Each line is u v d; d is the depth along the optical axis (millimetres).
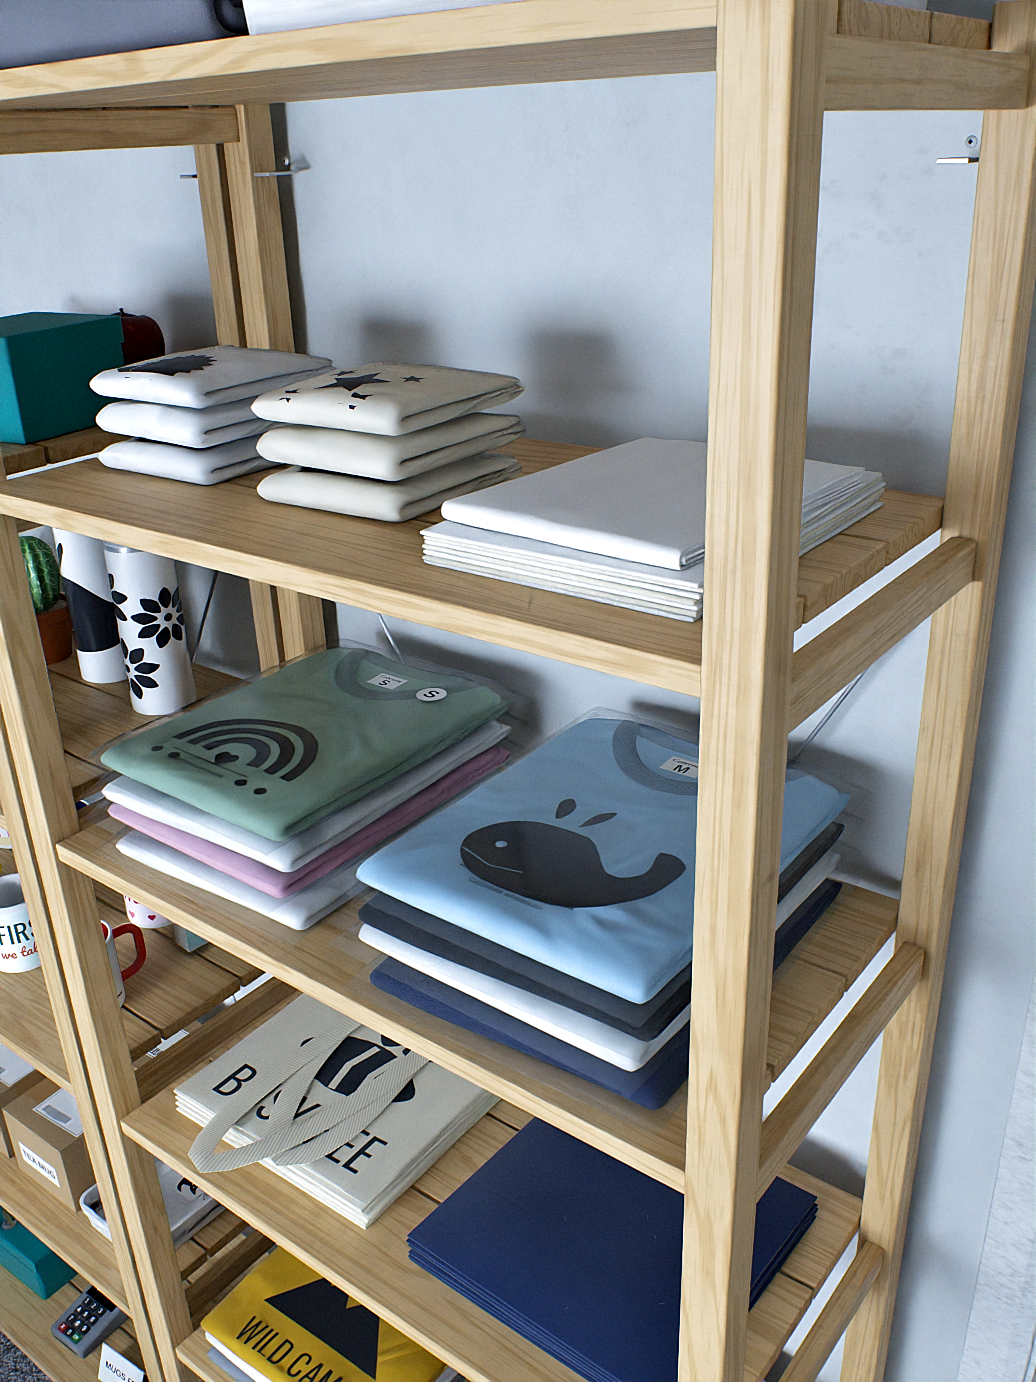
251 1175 1193
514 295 1062
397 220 1112
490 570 727
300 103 1134
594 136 960
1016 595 881
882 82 554
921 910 959
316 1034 1335
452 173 1056
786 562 569
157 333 1273
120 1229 1374
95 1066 1246
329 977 932
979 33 703
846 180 851
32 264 1488
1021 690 904
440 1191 1167
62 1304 1913
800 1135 820
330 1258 1100
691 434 1002
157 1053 1726
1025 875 954
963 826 944
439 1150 1197
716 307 525
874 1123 1065
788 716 613
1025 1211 1047
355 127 1104
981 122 784
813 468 798
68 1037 1264
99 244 1393
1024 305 771
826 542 771
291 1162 1162
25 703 1071
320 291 1203
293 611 1317
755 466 540
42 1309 1906
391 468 813
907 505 839
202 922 1006
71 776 1249
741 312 518
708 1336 778
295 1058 1293
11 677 1056
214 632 1520
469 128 1029
